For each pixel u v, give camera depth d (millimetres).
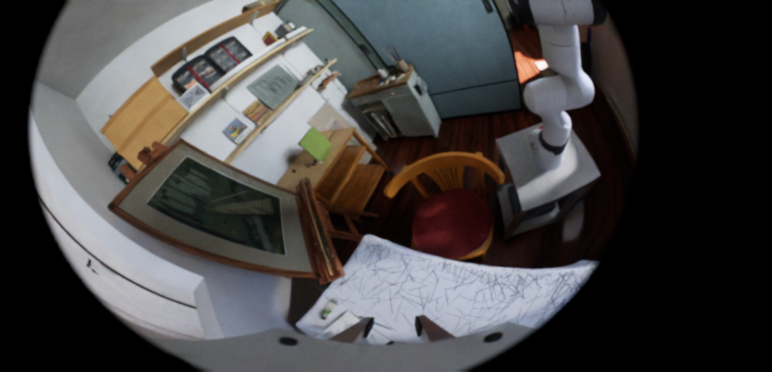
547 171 344
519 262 431
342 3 1283
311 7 1491
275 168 1553
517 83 1007
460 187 751
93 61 423
